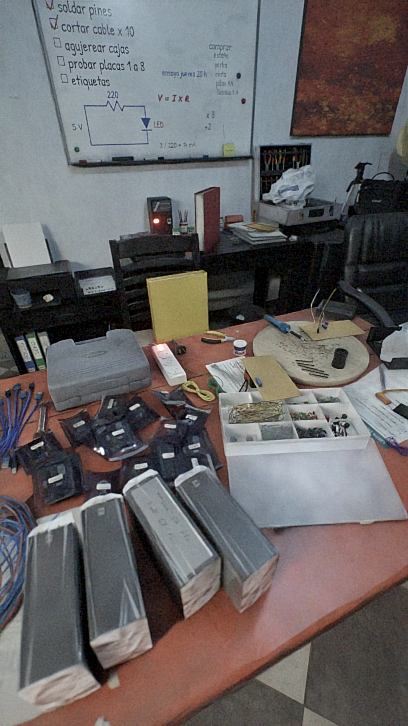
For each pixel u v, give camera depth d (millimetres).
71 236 2104
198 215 1830
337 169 2556
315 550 556
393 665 984
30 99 1697
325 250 2153
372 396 876
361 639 1035
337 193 2669
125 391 893
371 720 892
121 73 1767
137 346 945
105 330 2515
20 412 842
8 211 1911
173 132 2002
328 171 2537
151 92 1859
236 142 2166
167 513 498
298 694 936
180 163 2118
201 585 451
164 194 2180
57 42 1616
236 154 2206
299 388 910
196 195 1775
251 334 1160
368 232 1692
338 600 496
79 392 833
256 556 445
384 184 2175
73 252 2158
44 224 2013
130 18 1668
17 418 830
